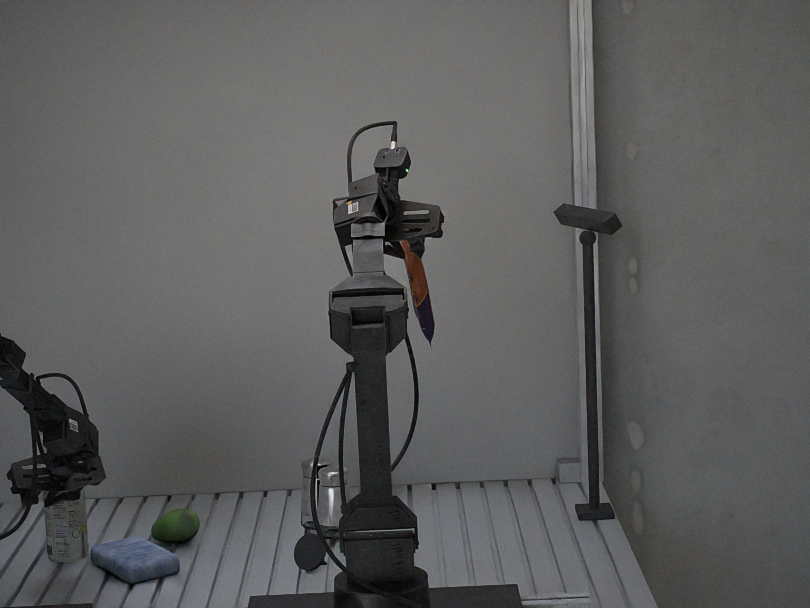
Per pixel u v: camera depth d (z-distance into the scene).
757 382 3.255
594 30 3.146
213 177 3.093
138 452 3.177
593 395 2.913
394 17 3.048
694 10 3.139
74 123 3.075
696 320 3.235
